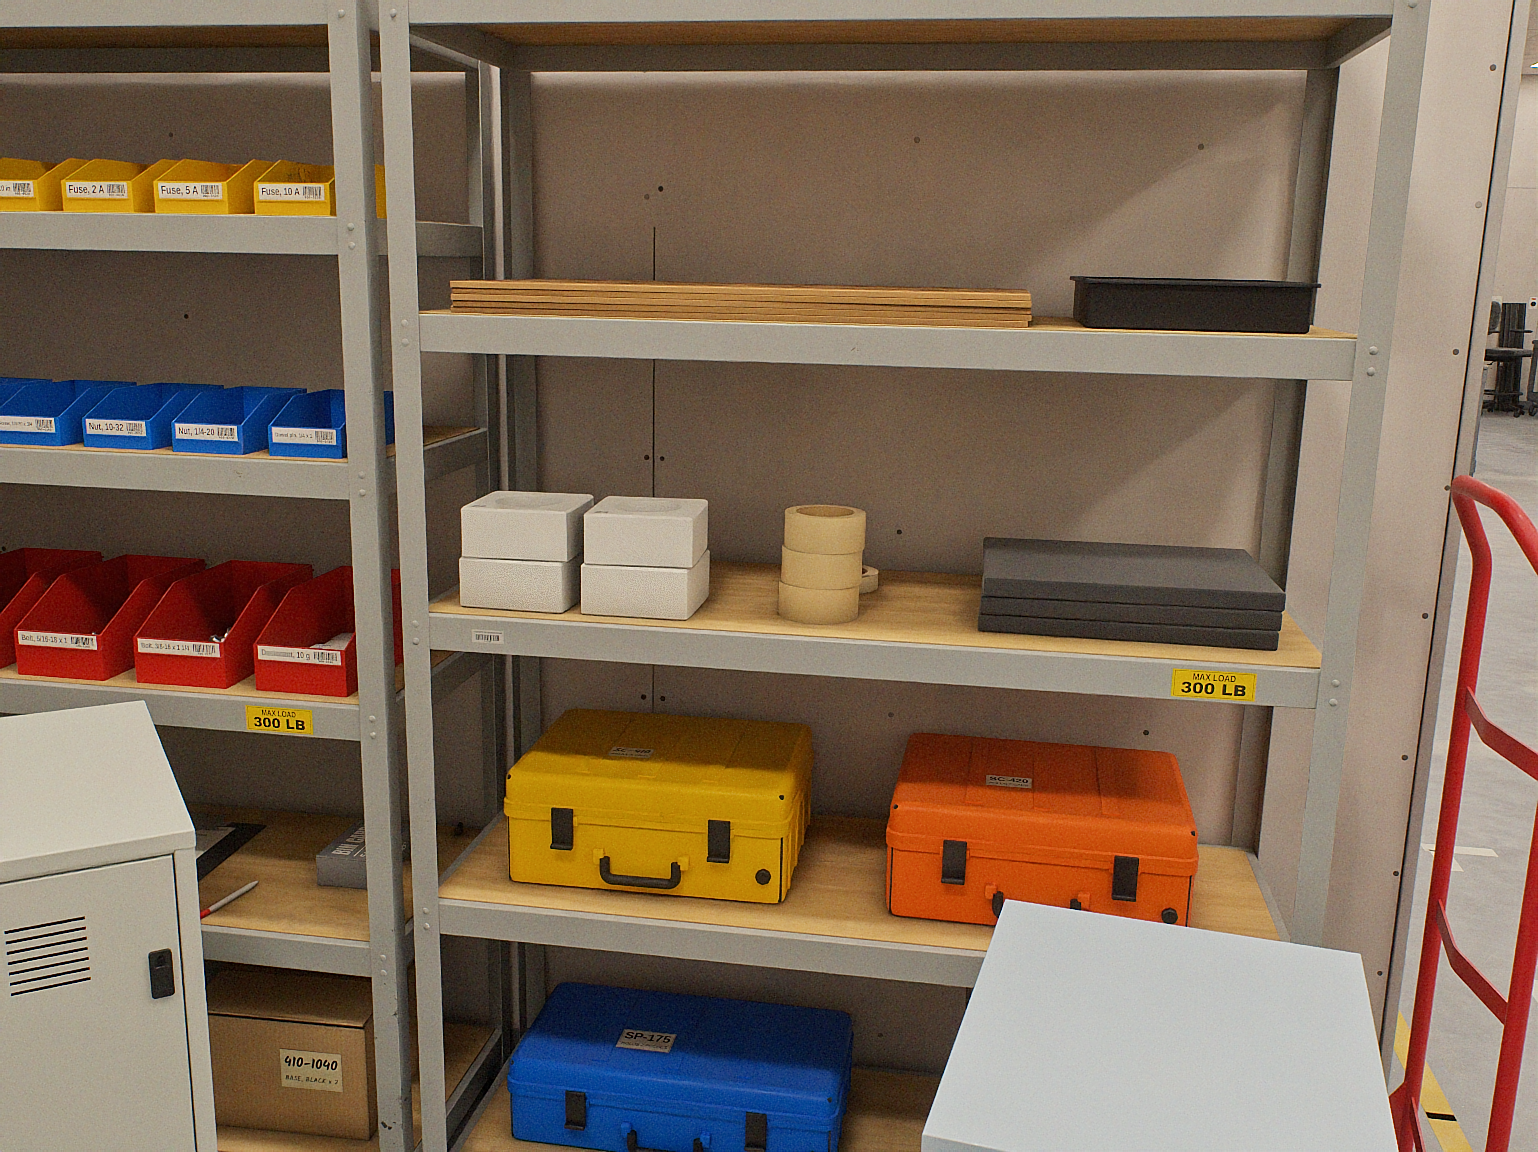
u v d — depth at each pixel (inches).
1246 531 84.66
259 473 74.43
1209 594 70.55
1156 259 82.22
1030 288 83.78
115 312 94.17
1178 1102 52.52
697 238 86.50
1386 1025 89.49
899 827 76.09
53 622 83.71
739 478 89.29
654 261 87.55
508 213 86.83
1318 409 82.47
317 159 89.54
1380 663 84.98
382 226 72.76
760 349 68.49
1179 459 84.42
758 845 77.67
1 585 89.75
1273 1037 57.10
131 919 57.97
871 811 92.58
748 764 81.25
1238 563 76.86
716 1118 83.52
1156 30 74.36
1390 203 62.19
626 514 73.64
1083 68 79.23
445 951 100.38
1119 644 71.15
